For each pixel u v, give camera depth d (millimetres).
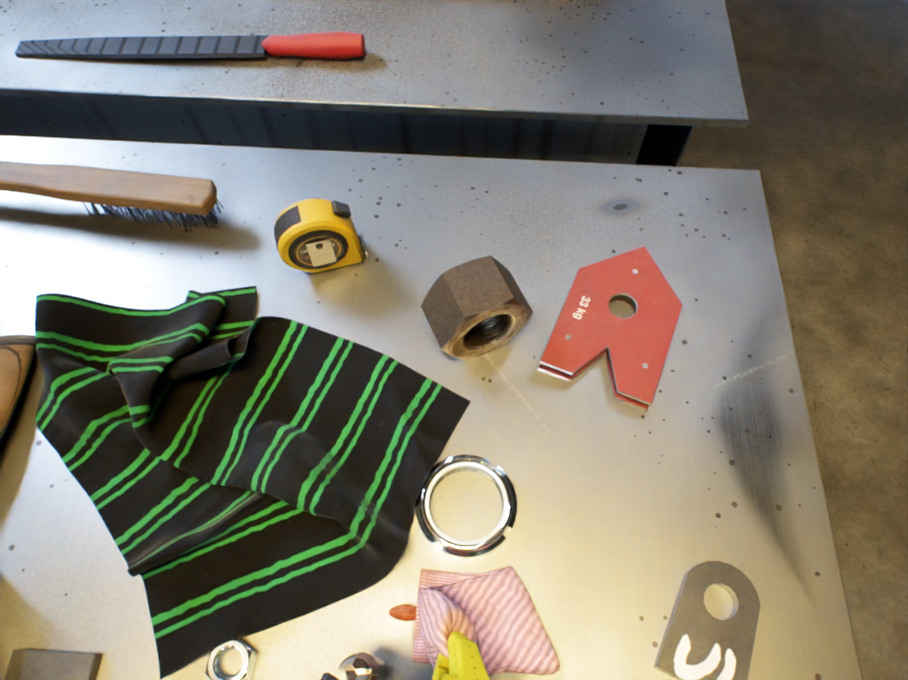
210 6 789
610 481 519
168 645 460
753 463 526
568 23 777
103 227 634
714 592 481
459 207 647
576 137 791
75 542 496
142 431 499
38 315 522
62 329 534
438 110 715
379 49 754
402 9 788
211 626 461
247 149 682
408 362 567
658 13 786
